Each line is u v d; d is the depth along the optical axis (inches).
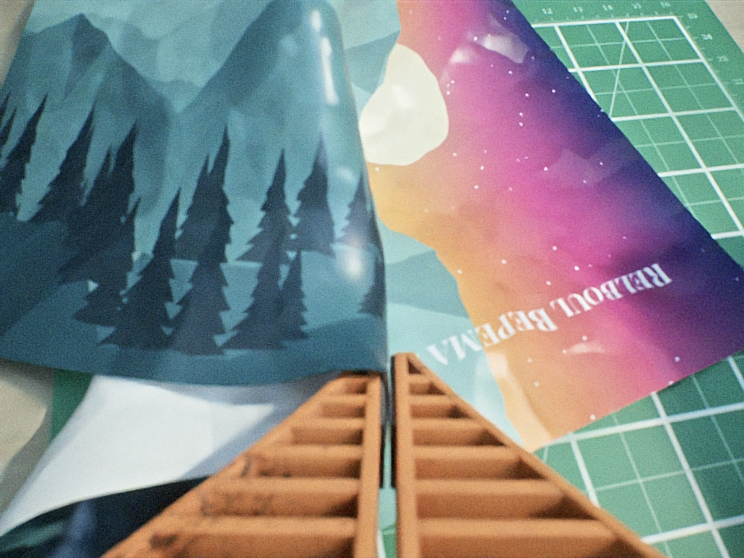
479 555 3.07
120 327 5.26
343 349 4.66
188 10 6.15
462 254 6.47
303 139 5.19
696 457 5.77
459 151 7.49
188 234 5.45
